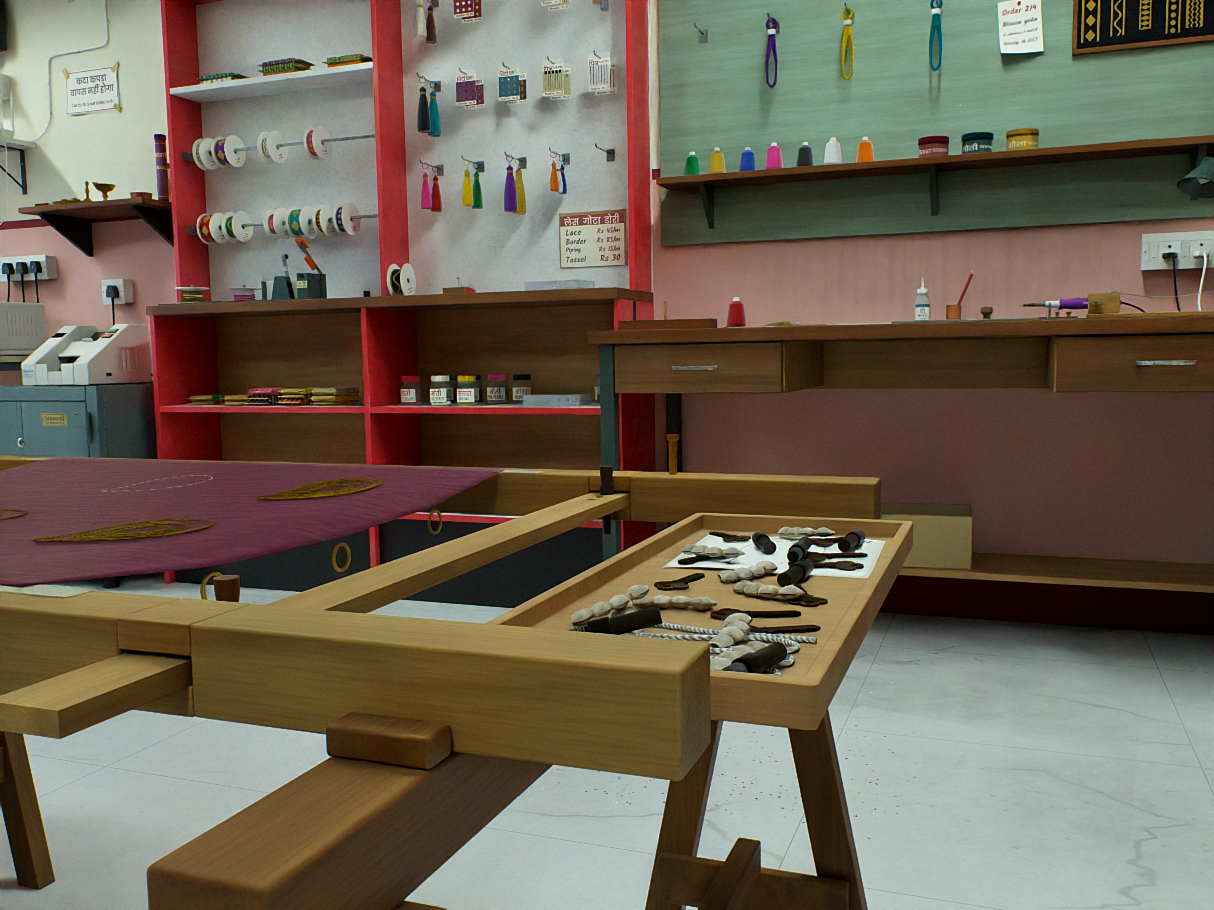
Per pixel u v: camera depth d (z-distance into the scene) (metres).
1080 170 2.666
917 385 2.825
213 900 0.347
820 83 2.868
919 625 2.820
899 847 1.568
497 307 3.250
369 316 3.149
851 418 2.944
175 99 3.482
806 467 3.001
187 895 0.350
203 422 3.632
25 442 3.456
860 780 1.814
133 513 0.924
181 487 1.087
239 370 3.657
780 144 2.921
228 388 3.681
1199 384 2.114
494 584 3.098
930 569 2.627
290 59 3.318
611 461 2.589
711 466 3.100
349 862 0.382
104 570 0.654
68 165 3.844
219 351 3.679
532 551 3.043
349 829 0.383
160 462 1.275
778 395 3.010
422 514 3.135
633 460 2.976
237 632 0.487
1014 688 2.288
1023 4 2.673
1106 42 2.610
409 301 3.060
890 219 2.838
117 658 0.507
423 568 0.709
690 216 3.031
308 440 3.585
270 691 0.484
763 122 2.932
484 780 0.479
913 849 1.561
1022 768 1.854
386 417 3.246
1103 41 2.612
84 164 3.818
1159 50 2.579
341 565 3.281
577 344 3.205
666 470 3.150
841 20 2.833
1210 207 2.573
